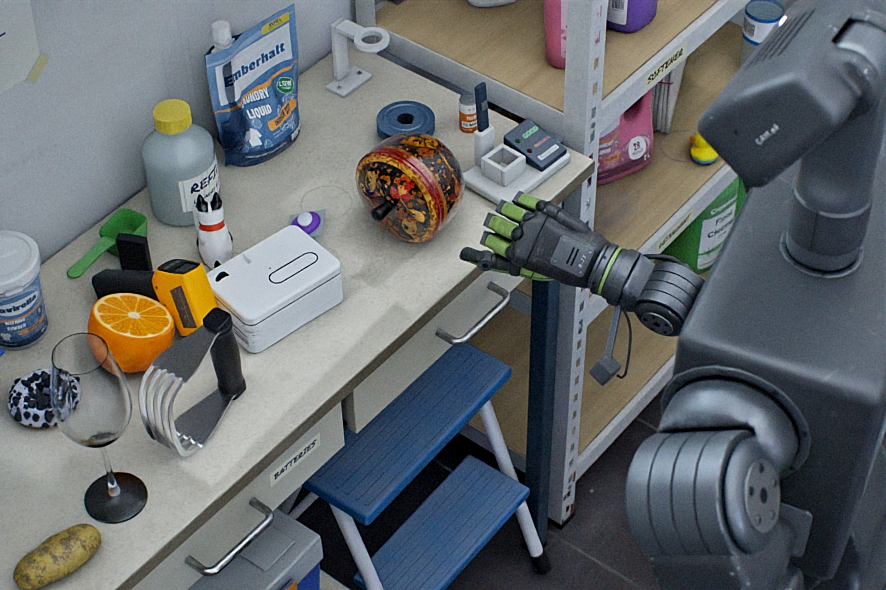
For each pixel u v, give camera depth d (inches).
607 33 88.74
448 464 111.41
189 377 66.79
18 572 64.04
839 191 47.82
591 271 69.54
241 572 81.90
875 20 45.46
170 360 67.46
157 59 79.40
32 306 72.81
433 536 96.44
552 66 86.67
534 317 90.79
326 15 89.02
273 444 70.00
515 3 90.92
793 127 44.30
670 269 68.78
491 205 80.62
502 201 70.66
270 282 73.63
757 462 46.31
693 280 68.66
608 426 106.93
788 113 44.15
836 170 47.56
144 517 67.27
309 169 82.86
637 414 109.48
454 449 112.35
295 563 82.47
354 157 83.45
